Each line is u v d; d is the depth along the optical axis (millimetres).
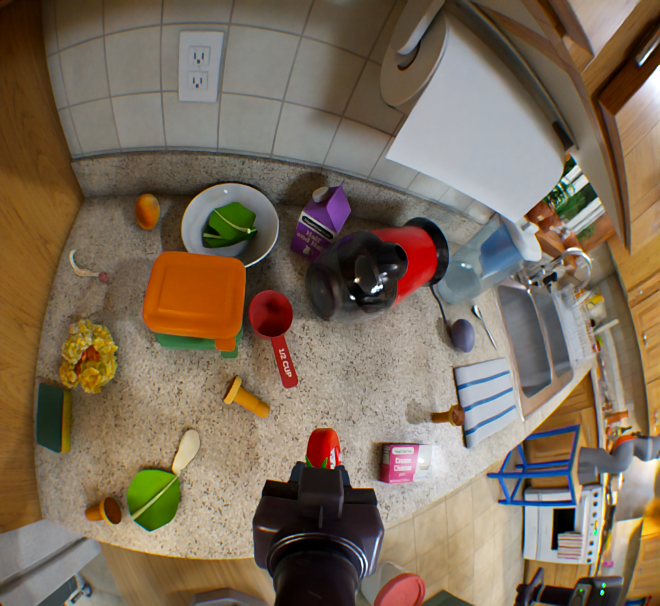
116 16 103
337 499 136
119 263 334
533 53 93
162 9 135
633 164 71
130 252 350
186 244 351
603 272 1209
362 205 556
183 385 320
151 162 341
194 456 287
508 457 1466
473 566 1120
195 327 260
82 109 189
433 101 163
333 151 431
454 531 1216
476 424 483
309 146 414
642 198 97
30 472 114
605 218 703
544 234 704
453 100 160
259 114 339
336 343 445
